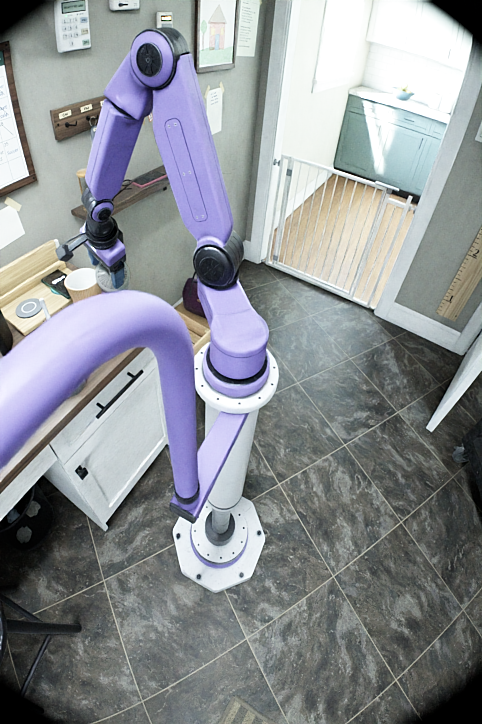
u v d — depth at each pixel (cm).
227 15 136.5
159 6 106.3
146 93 43.9
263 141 205.1
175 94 42.5
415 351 213.9
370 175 381.1
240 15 144.9
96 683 98.9
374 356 208.0
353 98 342.0
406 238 194.0
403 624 116.8
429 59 320.2
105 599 116.5
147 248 161.2
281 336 213.1
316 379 192.4
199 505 48.1
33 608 111.1
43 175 100.0
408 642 112.6
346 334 219.0
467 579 127.4
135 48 39.0
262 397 58.4
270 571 127.8
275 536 136.6
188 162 48.3
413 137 334.0
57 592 115.9
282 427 170.4
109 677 100.7
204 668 105.5
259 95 190.9
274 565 129.4
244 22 149.9
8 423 12.4
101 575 121.7
